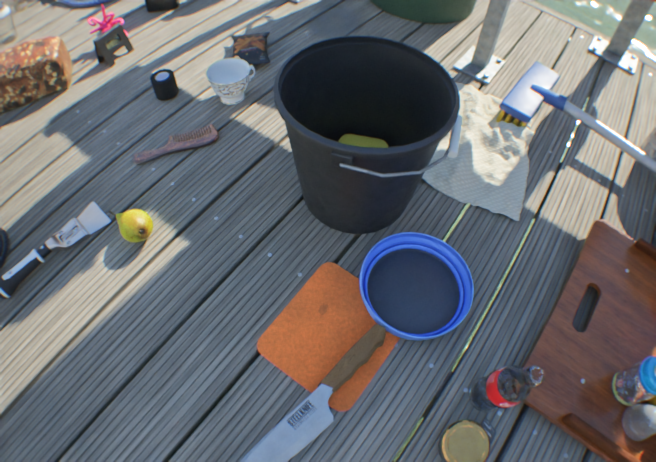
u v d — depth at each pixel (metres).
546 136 0.872
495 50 1.046
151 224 0.671
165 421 0.535
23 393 0.543
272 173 0.779
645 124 0.930
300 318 0.626
